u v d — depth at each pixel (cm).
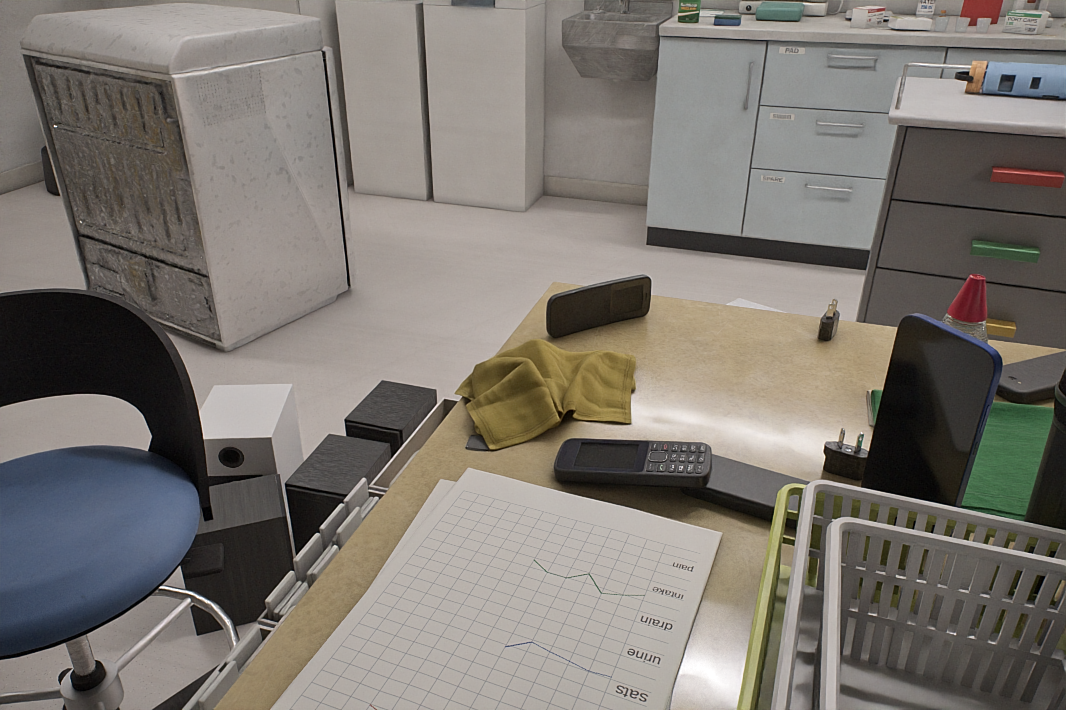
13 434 238.5
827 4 343.4
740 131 331.3
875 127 315.6
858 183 326.2
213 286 266.5
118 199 277.4
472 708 49.4
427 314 308.0
